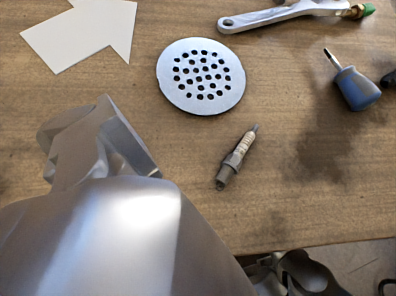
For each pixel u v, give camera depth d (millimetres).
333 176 284
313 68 335
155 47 302
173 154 260
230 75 298
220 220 245
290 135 293
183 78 285
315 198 271
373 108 329
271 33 344
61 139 74
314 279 296
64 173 52
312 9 349
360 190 284
